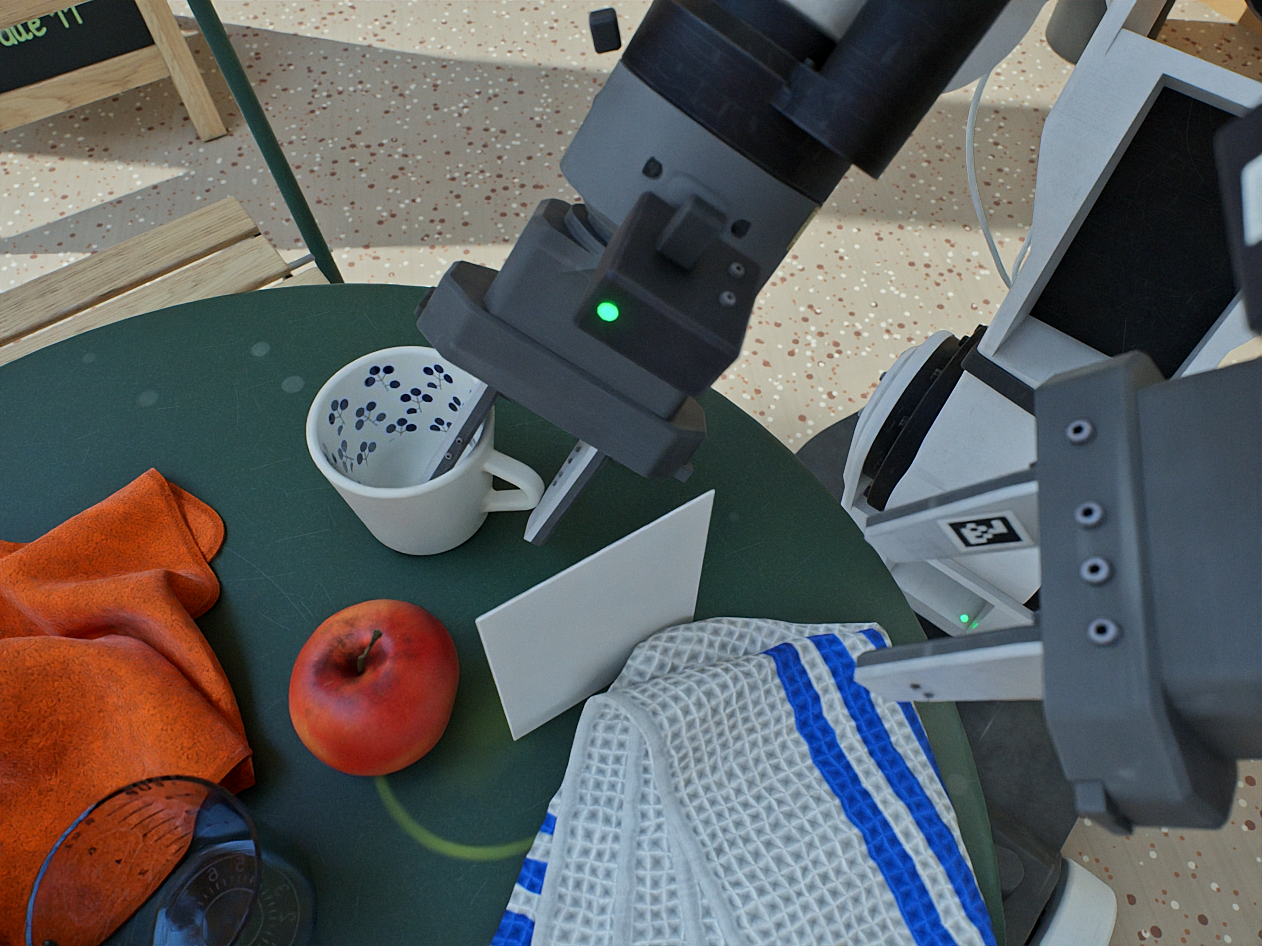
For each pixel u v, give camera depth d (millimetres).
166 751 363
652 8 308
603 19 311
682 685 361
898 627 425
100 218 1587
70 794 379
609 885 356
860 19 272
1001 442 542
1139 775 202
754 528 452
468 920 359
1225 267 477
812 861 348
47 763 375
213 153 1678
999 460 546
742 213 306
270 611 426
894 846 352
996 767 944
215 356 505
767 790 365
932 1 259
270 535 447
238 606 427
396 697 349
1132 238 497
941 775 390
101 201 1609
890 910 343
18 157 1665
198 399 489
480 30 1885
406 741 353
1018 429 533
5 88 1492
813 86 279
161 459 469
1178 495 216
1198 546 208
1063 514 231
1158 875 1051
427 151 1689
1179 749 198
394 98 1767
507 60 1834
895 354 1449
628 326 249
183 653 395
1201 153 457
